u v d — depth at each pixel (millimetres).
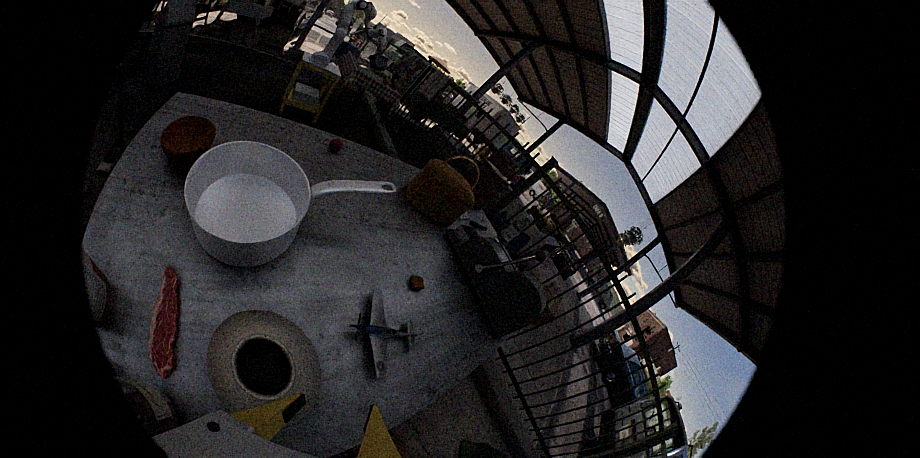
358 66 1675
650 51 1555
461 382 1181
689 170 2315
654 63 1714
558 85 5905
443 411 940
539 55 5176
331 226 373
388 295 372
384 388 246
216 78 955
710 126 1021
